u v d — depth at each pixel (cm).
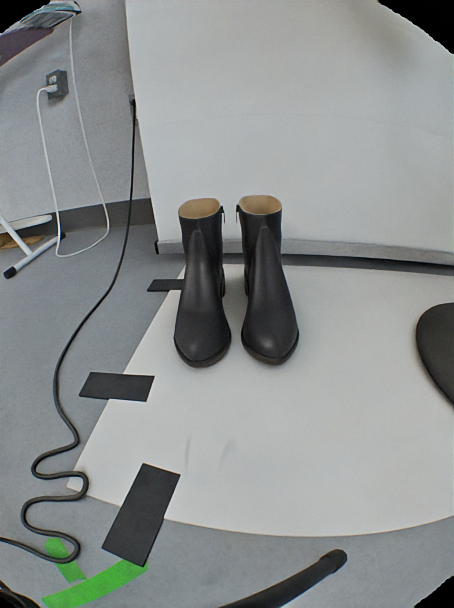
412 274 56.0
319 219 56.4
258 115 45.9
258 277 43.3
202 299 43.5
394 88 35.3
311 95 41.3
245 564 19.1
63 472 26.7
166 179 57.4
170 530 22.4
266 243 42.8
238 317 48.8
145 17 34.0
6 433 31.7
